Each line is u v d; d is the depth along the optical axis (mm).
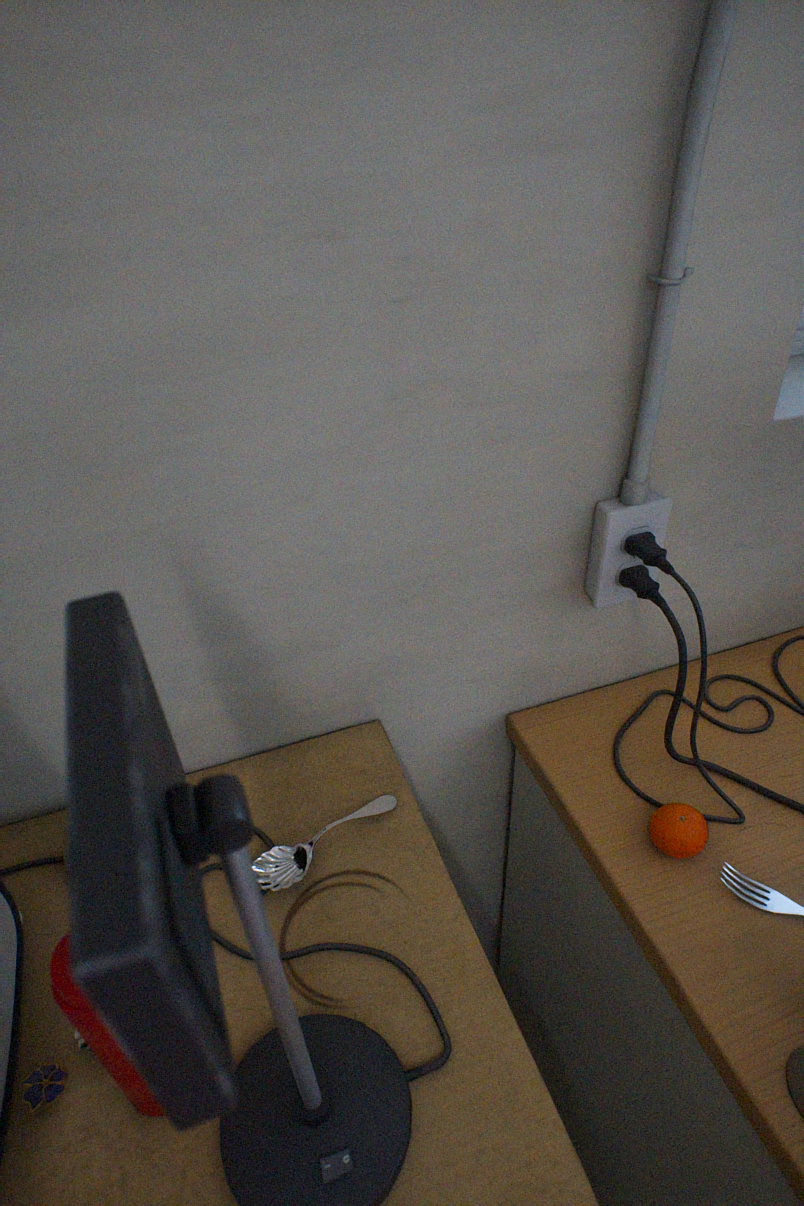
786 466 792
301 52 448
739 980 625
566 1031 957
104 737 256
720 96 546
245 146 466
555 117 516
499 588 757
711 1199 684
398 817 703
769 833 733
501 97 498
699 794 773
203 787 301
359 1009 570
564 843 809
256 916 341
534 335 608
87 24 413
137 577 615
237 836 295
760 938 652
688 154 542
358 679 766
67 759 251
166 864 240
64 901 649
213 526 611
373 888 647
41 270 468
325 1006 572
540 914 944
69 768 247
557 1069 1035
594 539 751
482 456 658
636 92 524
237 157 468
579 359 634
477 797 956
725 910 674
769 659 921
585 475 709
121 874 215
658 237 593
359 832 692
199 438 565
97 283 483
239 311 522
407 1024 560
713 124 556
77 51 417
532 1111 511
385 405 600
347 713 789
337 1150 485
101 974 196
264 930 352
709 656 931
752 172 588
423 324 572
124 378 523
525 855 944
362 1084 515
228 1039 284
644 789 781
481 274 564
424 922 622
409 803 715
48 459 537
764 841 727
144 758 262
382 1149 487
